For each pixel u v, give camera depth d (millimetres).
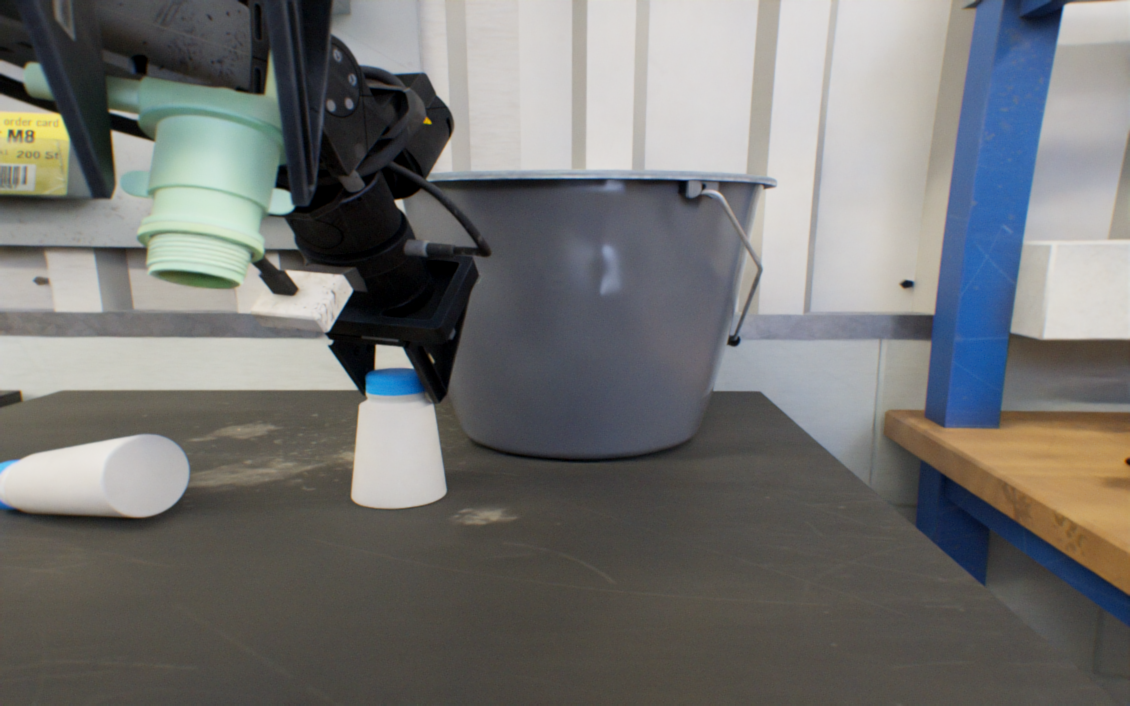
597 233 573
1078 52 908
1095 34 904
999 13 766
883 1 899
